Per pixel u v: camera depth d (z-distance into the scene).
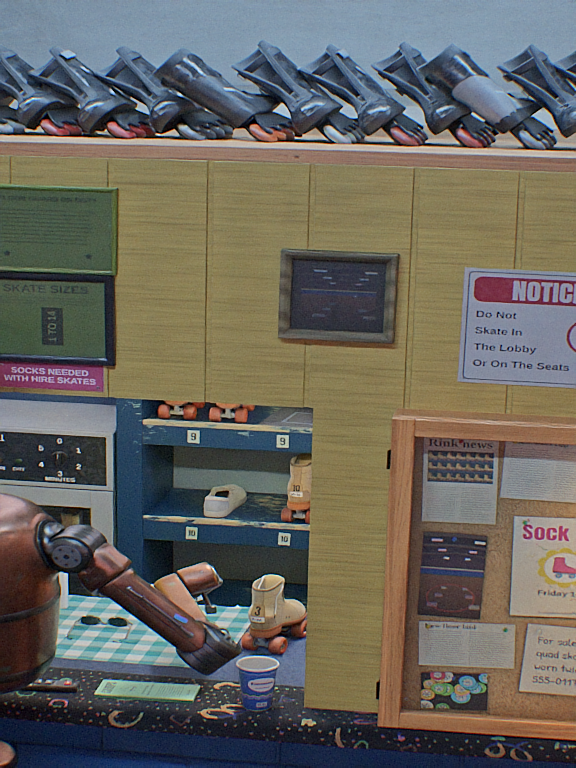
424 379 3.929
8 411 6.135
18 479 5.958
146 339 4.009
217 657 3.898
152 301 3.981
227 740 4.337
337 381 3.963
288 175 3.848
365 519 4.046
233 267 3.927
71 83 4.176
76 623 4.709
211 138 4.077
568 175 3.748
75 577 6.442
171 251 3.940
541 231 3.792
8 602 3.821
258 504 6.107
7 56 4.227
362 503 4.036
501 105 3.902
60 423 5.979
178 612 3.899
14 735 4.434
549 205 3.773
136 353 4.022
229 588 6.260
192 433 5.809
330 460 4.019
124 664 4.459
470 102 3.914
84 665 4.447
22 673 3.902
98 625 4.728
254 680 4.149
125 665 4.453
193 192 3.893
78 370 4.054
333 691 4.185
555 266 3.808
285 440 5.763
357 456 4.006
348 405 3.975
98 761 4.416
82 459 5.898
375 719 4.141
